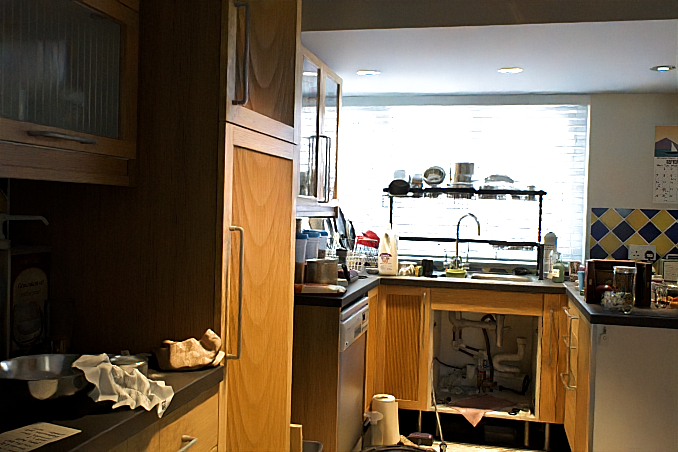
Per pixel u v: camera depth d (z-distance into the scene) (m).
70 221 1.712
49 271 1.691
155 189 1.656
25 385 1.159
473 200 4.376
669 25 2.562
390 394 3.781
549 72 3.482
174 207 1.646
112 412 1.233
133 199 1.671
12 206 1.751
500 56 3.154
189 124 1.633
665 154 3.982
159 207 1.655
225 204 1.626
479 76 3.638
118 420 1.189
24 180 1.741
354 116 4.564
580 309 2.924
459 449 3.620
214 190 1.621
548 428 3.658
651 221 4.006
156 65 1.650
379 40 2.917
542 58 3.170
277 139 1.991
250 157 1.793
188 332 1.643
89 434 1.114
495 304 3.635
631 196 4.035
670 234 3.983
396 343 3.768
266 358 1.974
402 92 4.207
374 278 3.699
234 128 1.666
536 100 4.146
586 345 2.791
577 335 3.085
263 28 1.856
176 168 1.643
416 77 3.715
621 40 2.802
